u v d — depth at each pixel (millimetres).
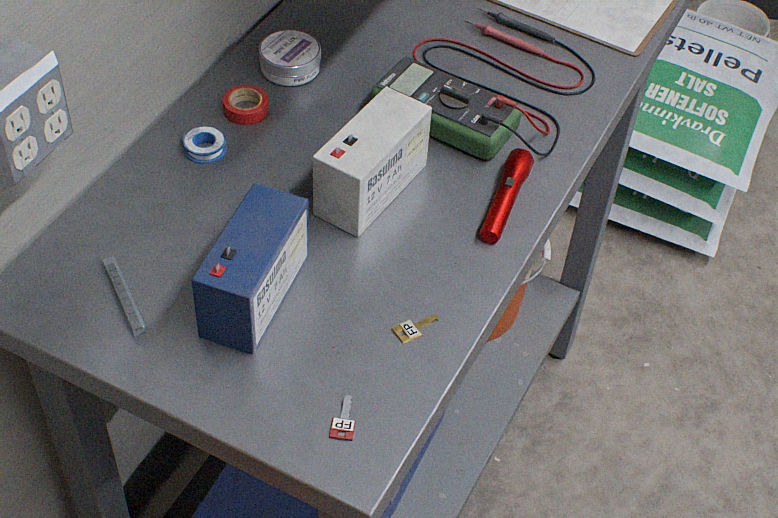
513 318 2052
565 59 1520
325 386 1143
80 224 1276
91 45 1229
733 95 2472
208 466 1873
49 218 1285
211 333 1162
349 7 1576
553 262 2514
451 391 1164
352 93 1452
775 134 2843
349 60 1497
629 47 1540
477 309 1220
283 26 1539
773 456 2200
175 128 1391
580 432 2215
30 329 1173
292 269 1209
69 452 1408
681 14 1640
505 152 1391
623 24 1574
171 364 1152
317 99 1440
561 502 2109
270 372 1151
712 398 2286
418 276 1248
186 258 1249
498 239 1275
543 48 1534
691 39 2595
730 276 2512
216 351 1166
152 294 1212
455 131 1365
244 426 1106
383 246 1275
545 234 1313
